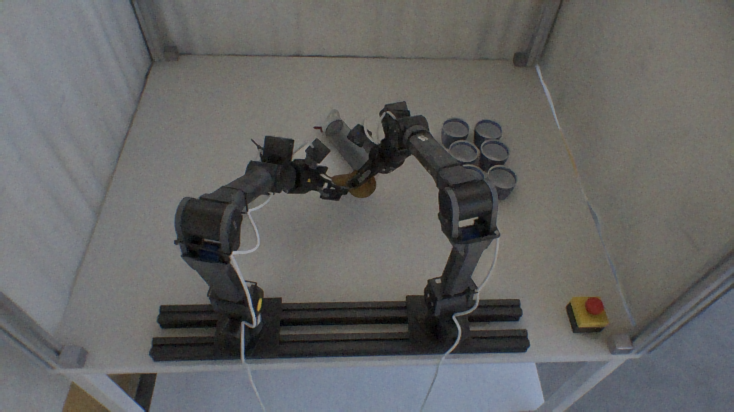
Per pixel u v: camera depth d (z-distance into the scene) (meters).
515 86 1.745
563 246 1.351
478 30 1.732
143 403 1.888
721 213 0.946
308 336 1.118
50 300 1.111
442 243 1.336
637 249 1.215
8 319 0.905
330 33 1.718
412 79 1.738
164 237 1.300
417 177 1.470
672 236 1.080
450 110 1.653
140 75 1.638
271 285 1.234
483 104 1.679
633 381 2.041
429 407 1.698
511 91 1.728
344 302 1.173
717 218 0.956
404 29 1.723
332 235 1.332
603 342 1.191
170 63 1.719
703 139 0.992
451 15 1.686
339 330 1.173
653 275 1.149
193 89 1.646
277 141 1.077
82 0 1.263
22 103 1.022
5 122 0.971
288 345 1.104
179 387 1.693
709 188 0.972
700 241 1.002
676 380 2.053
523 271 1.297
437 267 1.290
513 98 1.706
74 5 1.225
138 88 1.606
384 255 1.303
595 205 1.418
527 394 1.742
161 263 1.254
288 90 1.668
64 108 1.182
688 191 1.035
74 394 1.463
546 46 1.753
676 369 2.081
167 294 1.205
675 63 1.073
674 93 1.084
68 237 1.193
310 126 1.573
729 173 0.922
